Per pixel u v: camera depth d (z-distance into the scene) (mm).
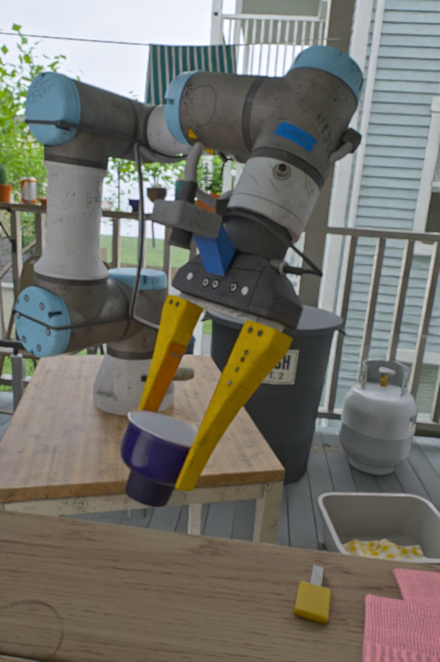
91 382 784
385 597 336
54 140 491
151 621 302
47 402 693
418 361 2141
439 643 290
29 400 695
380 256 2046
